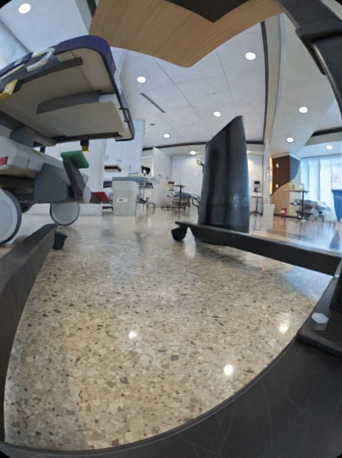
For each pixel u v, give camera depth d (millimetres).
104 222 1199
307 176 5806
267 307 220
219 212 633
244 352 138
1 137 312
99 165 1679
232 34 334
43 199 485
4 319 72
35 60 226
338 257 214
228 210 623
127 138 961
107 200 742
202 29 334
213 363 127
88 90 467
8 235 409
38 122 616
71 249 470
